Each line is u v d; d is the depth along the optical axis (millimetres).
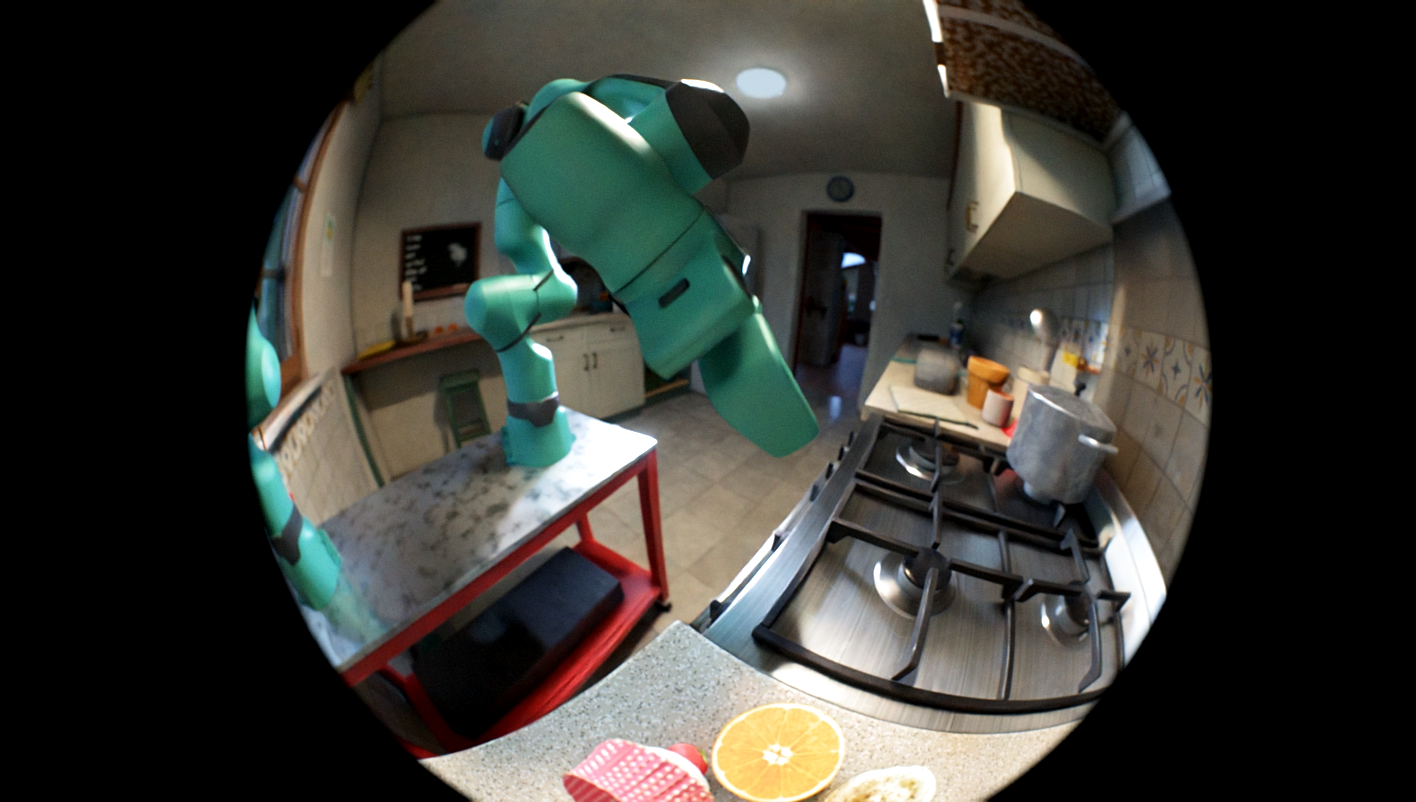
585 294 2245
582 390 1969
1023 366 614
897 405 623
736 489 1713
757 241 2913
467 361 1564
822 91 1180
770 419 179
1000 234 584
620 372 2211
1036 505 282
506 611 522
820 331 4498
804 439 193
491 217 1403
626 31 650
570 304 557
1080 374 394
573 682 455
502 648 409
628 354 2232
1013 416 603
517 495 443
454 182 1061
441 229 1123
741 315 144
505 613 514
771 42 787
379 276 838
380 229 727
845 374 4302
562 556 776
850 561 258
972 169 712
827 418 2758
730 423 180
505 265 1618
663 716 105
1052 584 121
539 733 65
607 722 92
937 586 188
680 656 153
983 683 90
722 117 166
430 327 1267
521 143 99
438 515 329
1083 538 170
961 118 691
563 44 620
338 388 519
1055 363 552
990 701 65
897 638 165
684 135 172
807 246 3101
